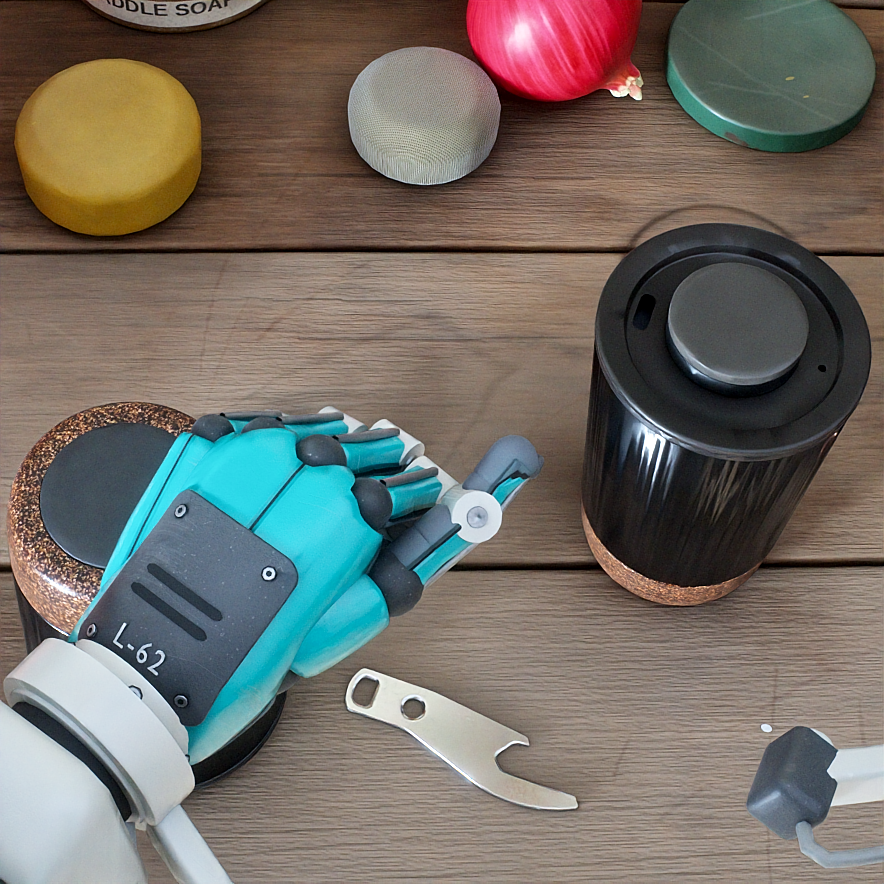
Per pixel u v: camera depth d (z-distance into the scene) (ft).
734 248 1.894
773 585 2.137
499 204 2.418
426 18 2.589
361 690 2.049
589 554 2.151
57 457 1.698
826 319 1.860
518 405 2.254
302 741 2.014
